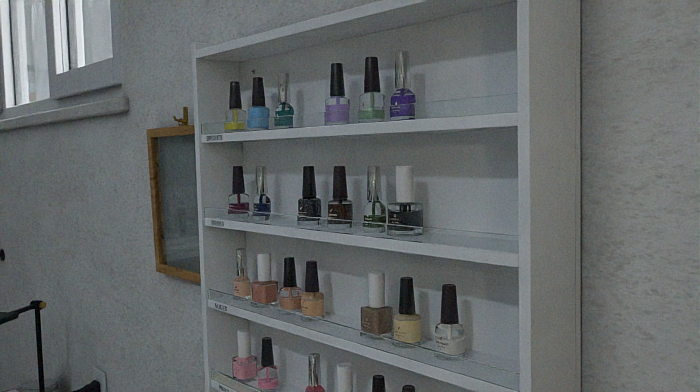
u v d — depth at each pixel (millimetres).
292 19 903
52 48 1701
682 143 531
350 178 817
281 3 919
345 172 777
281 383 946
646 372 565
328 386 876
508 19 632
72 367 1677
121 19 1319
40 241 1808
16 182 1944
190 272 1128
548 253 563
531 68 536
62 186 1645
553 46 557
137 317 1355
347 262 831
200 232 958
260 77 888
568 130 579
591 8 581
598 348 597
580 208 598
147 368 1334
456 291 701
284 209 925
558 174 570
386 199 772
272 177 942
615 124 571
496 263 575
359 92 794
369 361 812
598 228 589
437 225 715
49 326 1797
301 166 889
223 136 901
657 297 554
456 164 690
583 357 608
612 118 573
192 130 1079
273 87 926
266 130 824
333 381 868
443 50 693
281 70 909
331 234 742
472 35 664
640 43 551
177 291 1213
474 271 682
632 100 559
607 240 584
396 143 754
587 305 602
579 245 599
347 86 810
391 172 763
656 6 539
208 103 953
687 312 536
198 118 943
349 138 813
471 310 688
